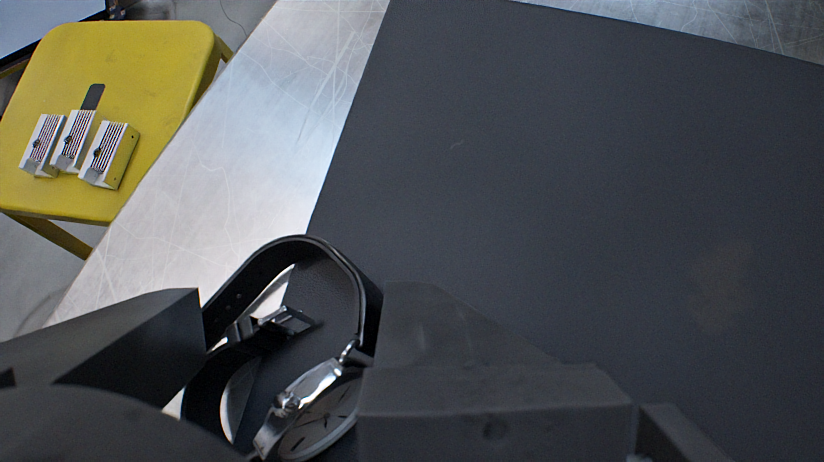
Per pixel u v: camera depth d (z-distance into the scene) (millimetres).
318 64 199
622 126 171
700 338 144
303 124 190
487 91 181
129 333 102
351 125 182
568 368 65
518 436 55
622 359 144
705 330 144
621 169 166
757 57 176
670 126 169
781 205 155
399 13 199
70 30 571
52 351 91
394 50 192
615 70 179
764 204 156
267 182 182
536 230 161
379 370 66
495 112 178
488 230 163
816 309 142
